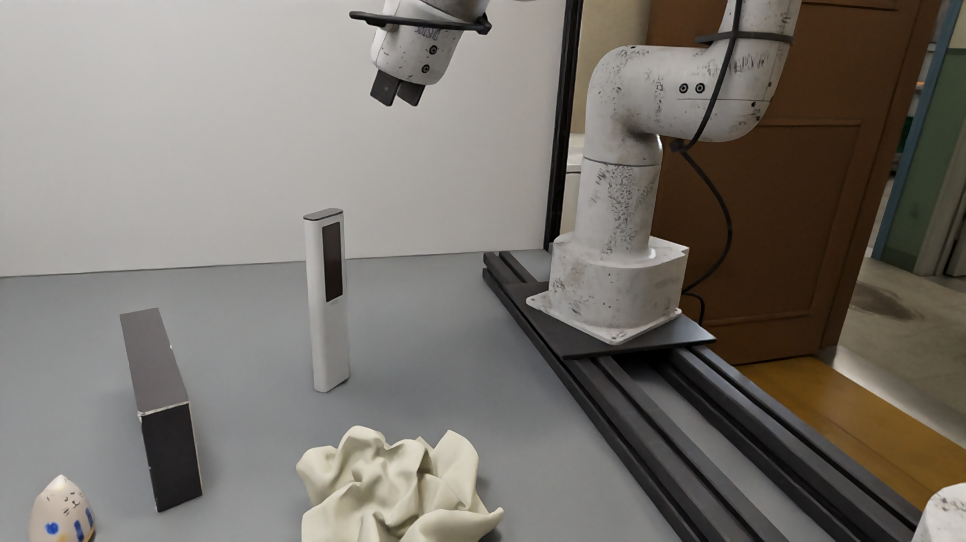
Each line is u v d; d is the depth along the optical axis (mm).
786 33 461
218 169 804
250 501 427
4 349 608
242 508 420
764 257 1903
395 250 919
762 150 1748
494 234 957
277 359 614
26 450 467
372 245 905
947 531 270
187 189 802
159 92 752
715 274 1866
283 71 783
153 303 725
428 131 866
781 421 489
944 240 2961
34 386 549
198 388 558
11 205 751
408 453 413
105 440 482
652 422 479
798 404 1850
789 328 2059
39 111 723
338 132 831
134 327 494
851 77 1751
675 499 425
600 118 563
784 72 1674
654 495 439
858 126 1825
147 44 730
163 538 392
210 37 746
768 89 475
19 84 708
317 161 837
